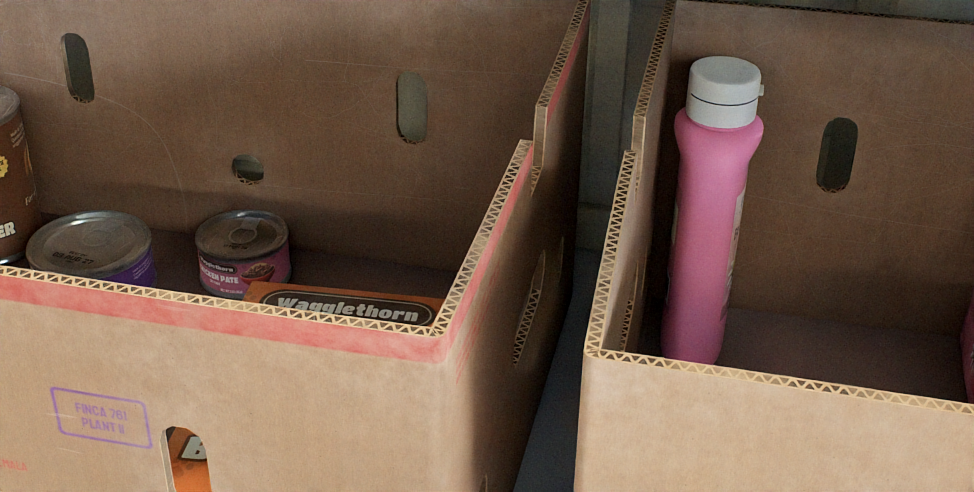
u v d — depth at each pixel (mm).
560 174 775
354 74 882
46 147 975
